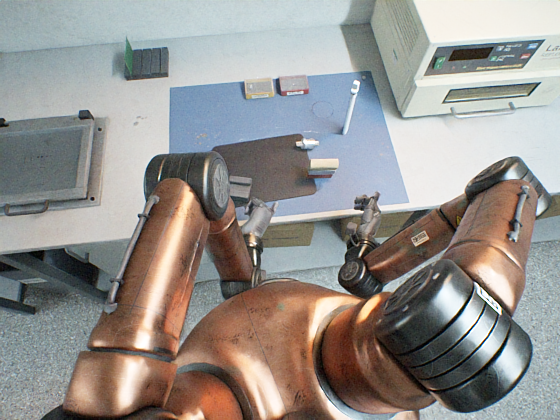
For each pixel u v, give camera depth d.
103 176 0.998
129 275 0.371
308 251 1.710
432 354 0.322
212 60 1.178
